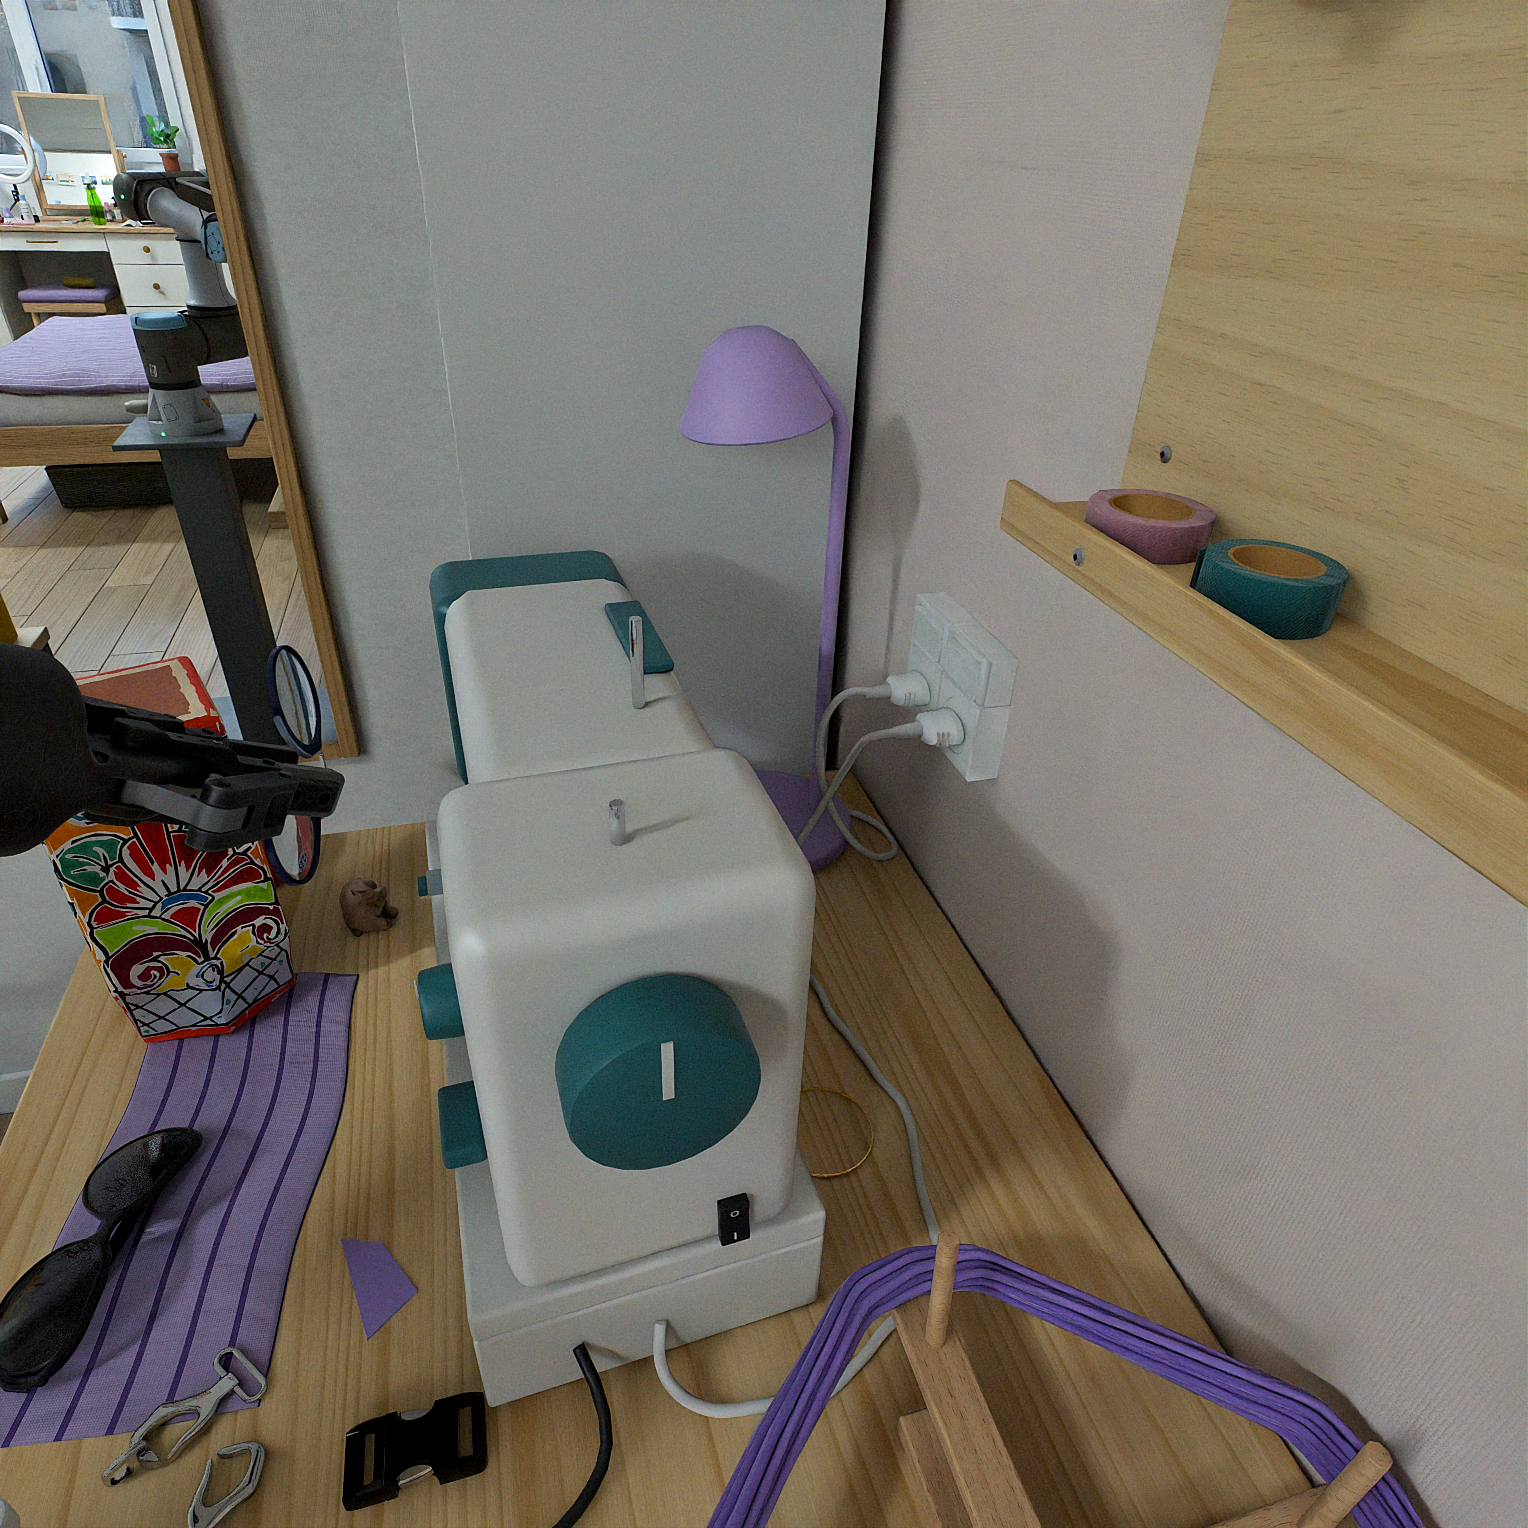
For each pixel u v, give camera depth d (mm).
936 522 741
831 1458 468
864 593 901
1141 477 473
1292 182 369
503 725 441
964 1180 596
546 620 537
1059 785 618
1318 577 344
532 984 342
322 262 1030
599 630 529
